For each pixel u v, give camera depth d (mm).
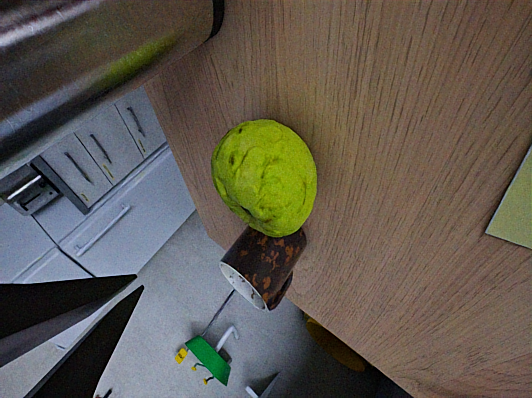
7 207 1575
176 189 1889
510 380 266
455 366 313
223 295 2007
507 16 117
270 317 1889
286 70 209
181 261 2196
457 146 162
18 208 1341
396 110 172
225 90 272
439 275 239
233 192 212
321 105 208
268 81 228
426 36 138
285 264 324
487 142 150
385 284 302
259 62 221
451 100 149
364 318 391
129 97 1414
